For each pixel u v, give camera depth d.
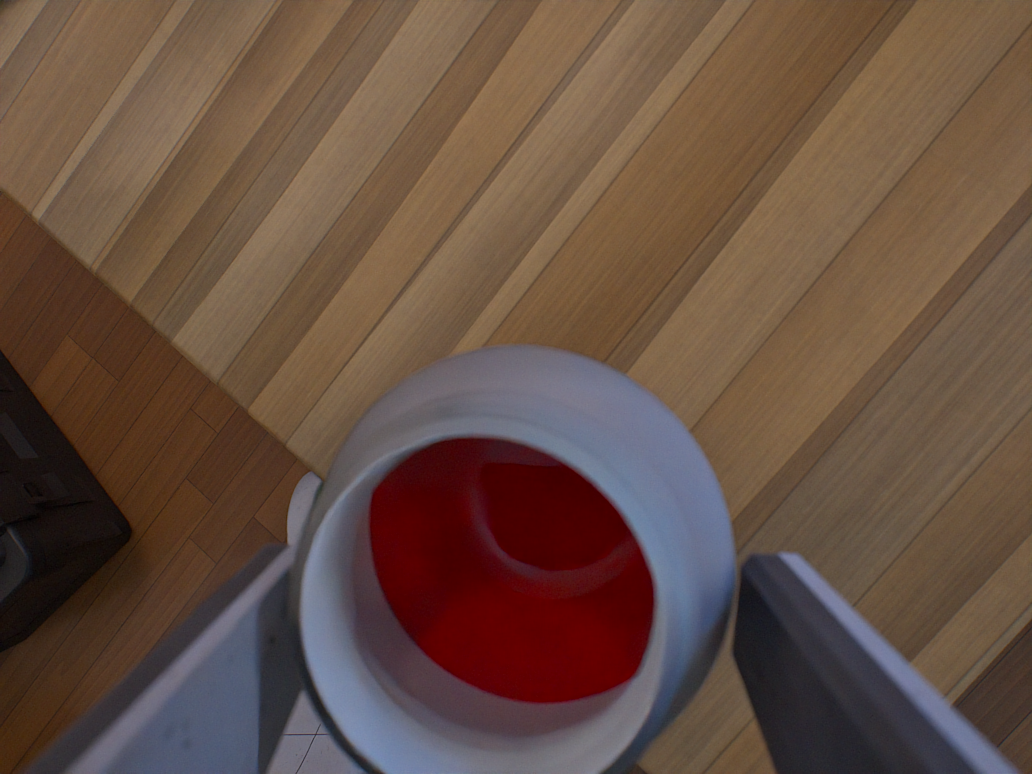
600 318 0.229
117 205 0.265
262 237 0.253
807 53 0.218
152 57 0.264
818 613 0.079
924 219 0.210
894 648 0.209
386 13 0.246
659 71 0.227
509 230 0.235
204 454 1.254
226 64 0.258
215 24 0.259
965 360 0.207
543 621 0.124
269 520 1.226
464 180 0.239
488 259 0.237
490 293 0.236
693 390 0.222
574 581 0.123
